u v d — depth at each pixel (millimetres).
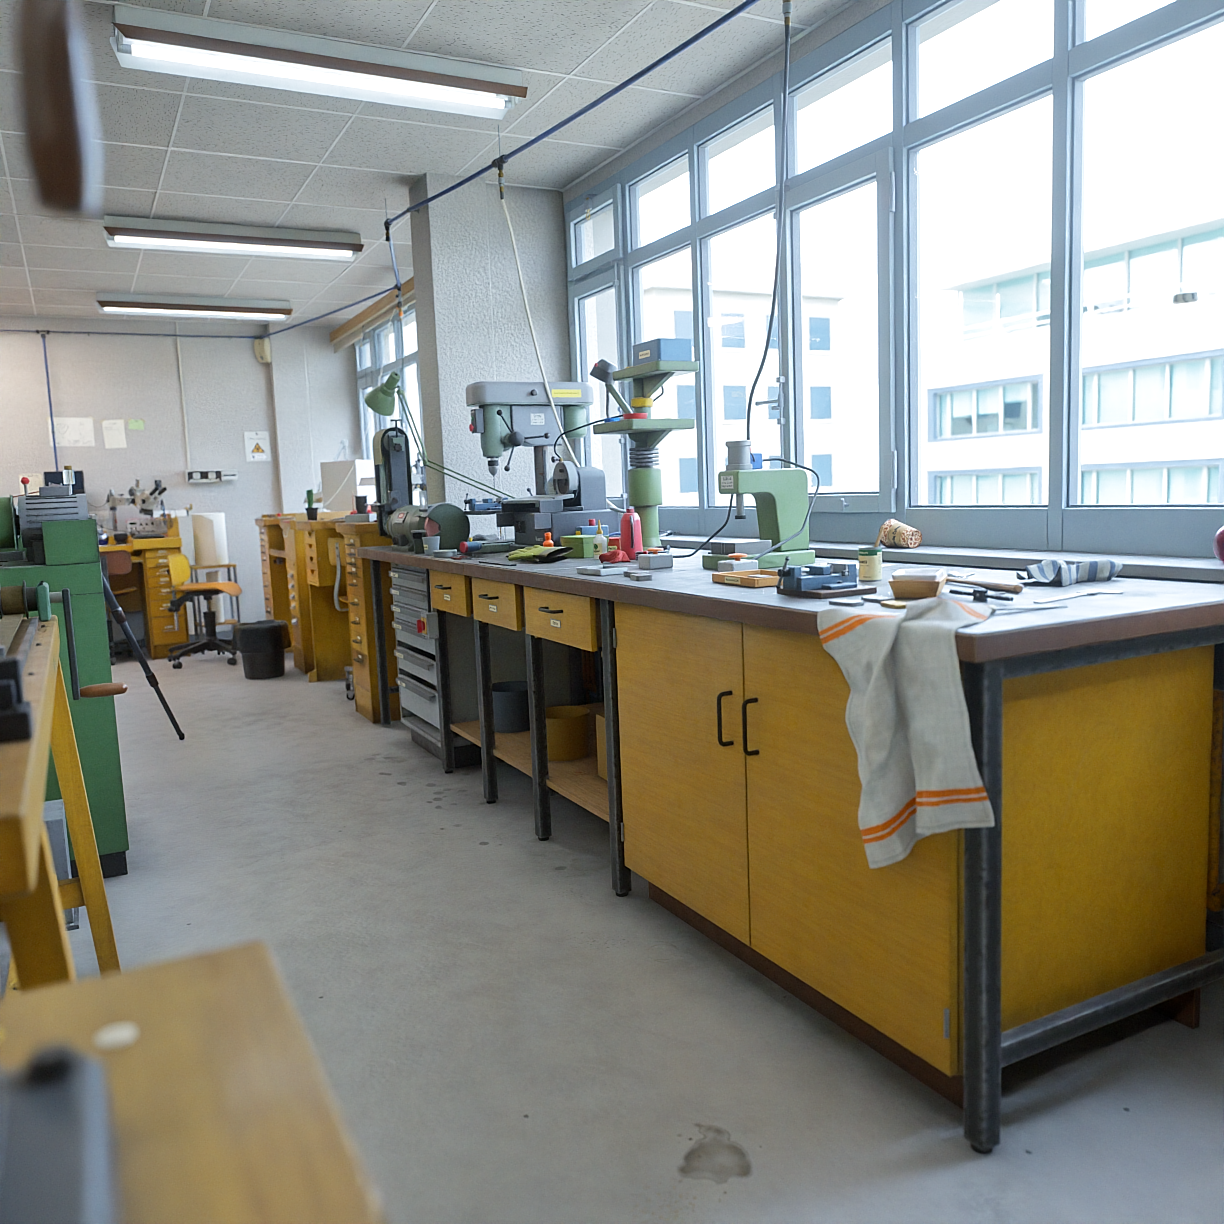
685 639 2366
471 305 4717
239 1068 568
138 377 7942
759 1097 1872
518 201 4849
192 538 8221
